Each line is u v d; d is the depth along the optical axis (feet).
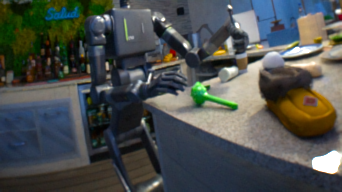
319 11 13.132
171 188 2.202
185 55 3.821
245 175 1.104
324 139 0.759
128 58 3.629
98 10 10.492
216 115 1.656
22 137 5.594
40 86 6.246
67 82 6.647
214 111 1.768
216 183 1.386
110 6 10.776
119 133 3.666
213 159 1.443
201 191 1.581
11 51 8.249
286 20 16.888
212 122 1.525
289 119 0.985
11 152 5.283
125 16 3.624
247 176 1.086
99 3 10.626
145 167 5.756
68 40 9.493
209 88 2.702
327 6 22.131
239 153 1.061
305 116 0.879
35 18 9.109
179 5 12.483
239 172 1.159
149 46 3.809
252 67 3.351
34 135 5.780
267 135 1.054
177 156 2.035
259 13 15.425
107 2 10.739
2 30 8.311
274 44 5.616
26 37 8.676
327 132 0.802
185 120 1.713
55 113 6.152
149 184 3.241
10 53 8.324
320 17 3.719
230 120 1.466
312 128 0.814
